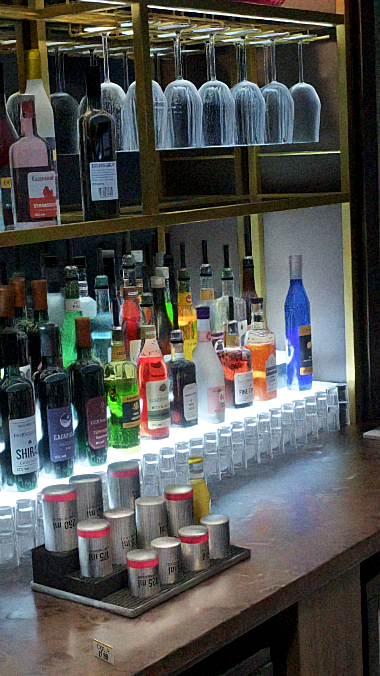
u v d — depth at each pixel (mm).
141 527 1999
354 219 2929
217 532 2020
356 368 2983
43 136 2452
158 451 2451
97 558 1881
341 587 2121
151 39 2639
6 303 2249
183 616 1809
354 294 2952
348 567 2098
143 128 2276
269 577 1955
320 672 2079
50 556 1915
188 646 1710
